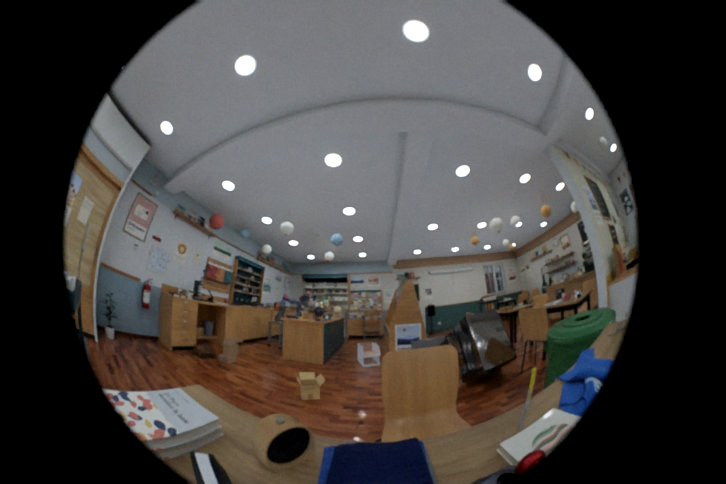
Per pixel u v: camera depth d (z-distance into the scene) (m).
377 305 5.772
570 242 2.403
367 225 3.835
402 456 0.125
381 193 2.747
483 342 1.287
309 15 0.447
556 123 0.625
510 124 1.014
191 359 1.374
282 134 1.457
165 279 1.820
